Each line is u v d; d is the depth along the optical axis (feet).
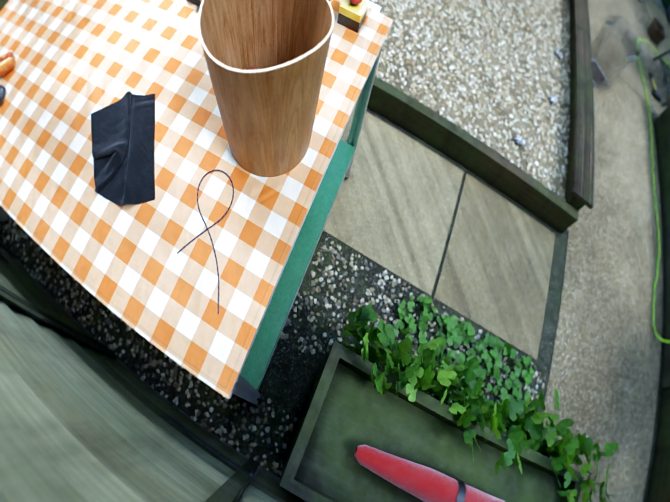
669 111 7.041
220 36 2.243
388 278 5.268
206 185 2.618
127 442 1.912
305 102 2.165
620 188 6.661
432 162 6.022
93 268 2.293
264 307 2.403
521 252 5.735
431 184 5.879
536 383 5.070
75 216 2.385
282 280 4.262
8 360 1.461
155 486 1.593
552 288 5.631
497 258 5.630
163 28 3.058
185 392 4.380
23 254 4.519
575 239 6.007
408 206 5.687
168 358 4.492
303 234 4.478
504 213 5.925
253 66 2.598
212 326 2.312
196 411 4.327
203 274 2.410
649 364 5.429
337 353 3.341
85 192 2.456
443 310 5.246
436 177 5.938
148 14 3.099
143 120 2.691
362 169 5.779
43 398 1.476
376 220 5.531
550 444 3.108
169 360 4.457
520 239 5.812
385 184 5.752
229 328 2.325
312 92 2.158
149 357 4.451
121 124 2.671
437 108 5.922
